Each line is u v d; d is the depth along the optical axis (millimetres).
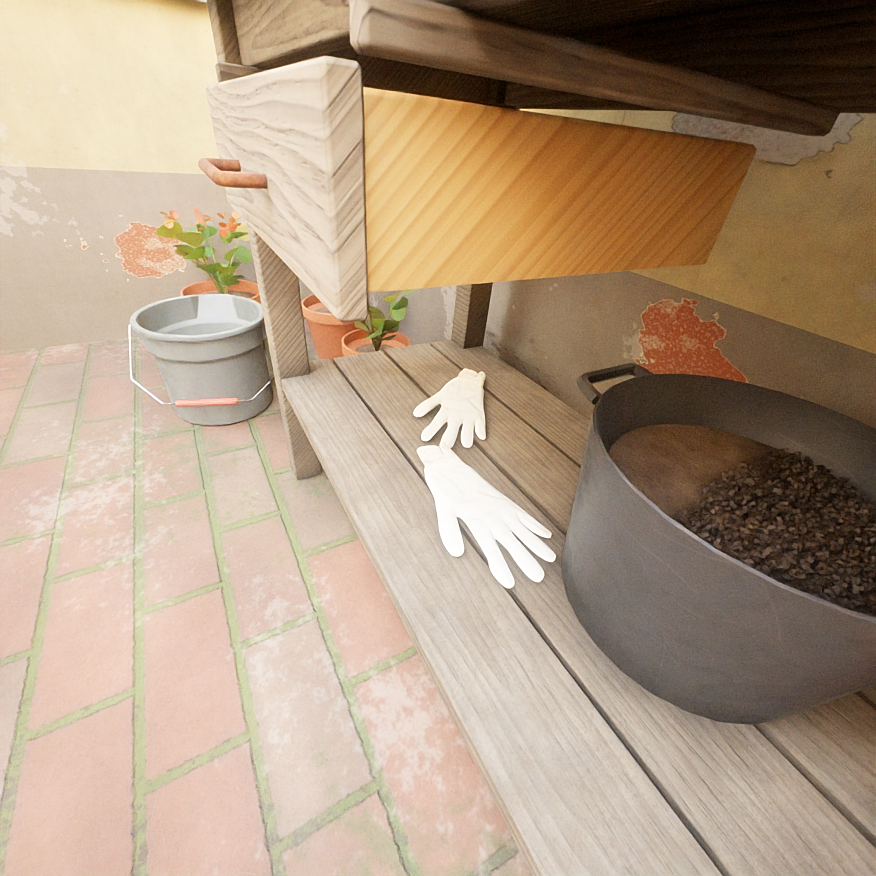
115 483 891
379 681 615
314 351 1482
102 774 504
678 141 315
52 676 585
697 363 642
